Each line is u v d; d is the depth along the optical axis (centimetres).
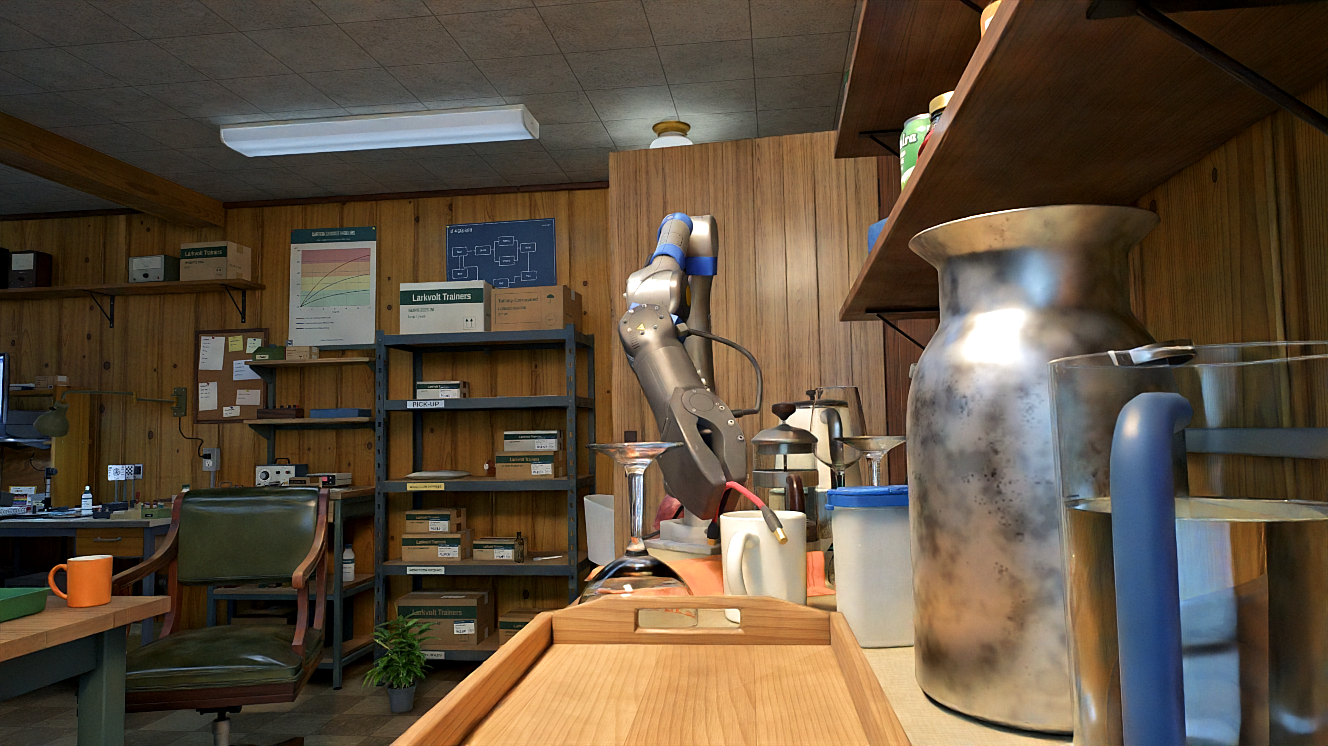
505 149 367.1
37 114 318.2
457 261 423.5
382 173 397.2
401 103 314.3
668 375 94.0
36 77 286.1
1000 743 46.9
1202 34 45.4
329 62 278.9
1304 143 54.5
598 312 412.9
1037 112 56.3
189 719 330.0
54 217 451.3
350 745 298.8
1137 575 25.7
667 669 59.6
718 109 326.0
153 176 391.1
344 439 425.0
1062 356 48.6
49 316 450.3
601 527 312.8
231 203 438.3
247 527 268.4
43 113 317.4
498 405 370.9
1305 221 54.6
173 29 254.5
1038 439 48.1
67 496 409.1
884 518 68.0
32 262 436.2
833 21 257.3
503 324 380.8
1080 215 49.4
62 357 447.8
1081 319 49.9
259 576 268.2
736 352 272.1
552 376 413.7
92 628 163.4
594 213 416.4
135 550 353.2
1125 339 49.5
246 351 433.3
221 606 427.3
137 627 379.5
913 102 138.4
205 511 267.4
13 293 434.1
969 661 49.9
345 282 430.3
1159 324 75.7
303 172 393.5
